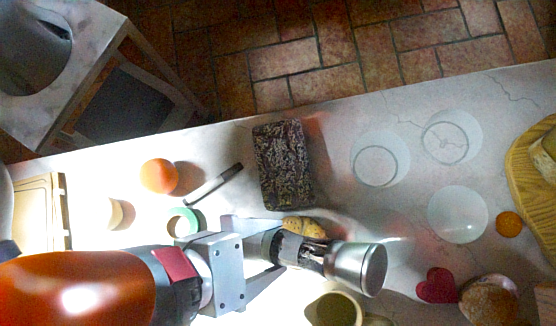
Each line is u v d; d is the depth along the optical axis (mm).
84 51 1047
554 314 327
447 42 1788
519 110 809
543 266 746
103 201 815
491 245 766
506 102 815
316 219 814
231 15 1936
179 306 400
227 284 472
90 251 380
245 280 541
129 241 850
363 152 829
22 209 867
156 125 1594
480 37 1775
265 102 1831
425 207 794
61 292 321
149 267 394
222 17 1939
